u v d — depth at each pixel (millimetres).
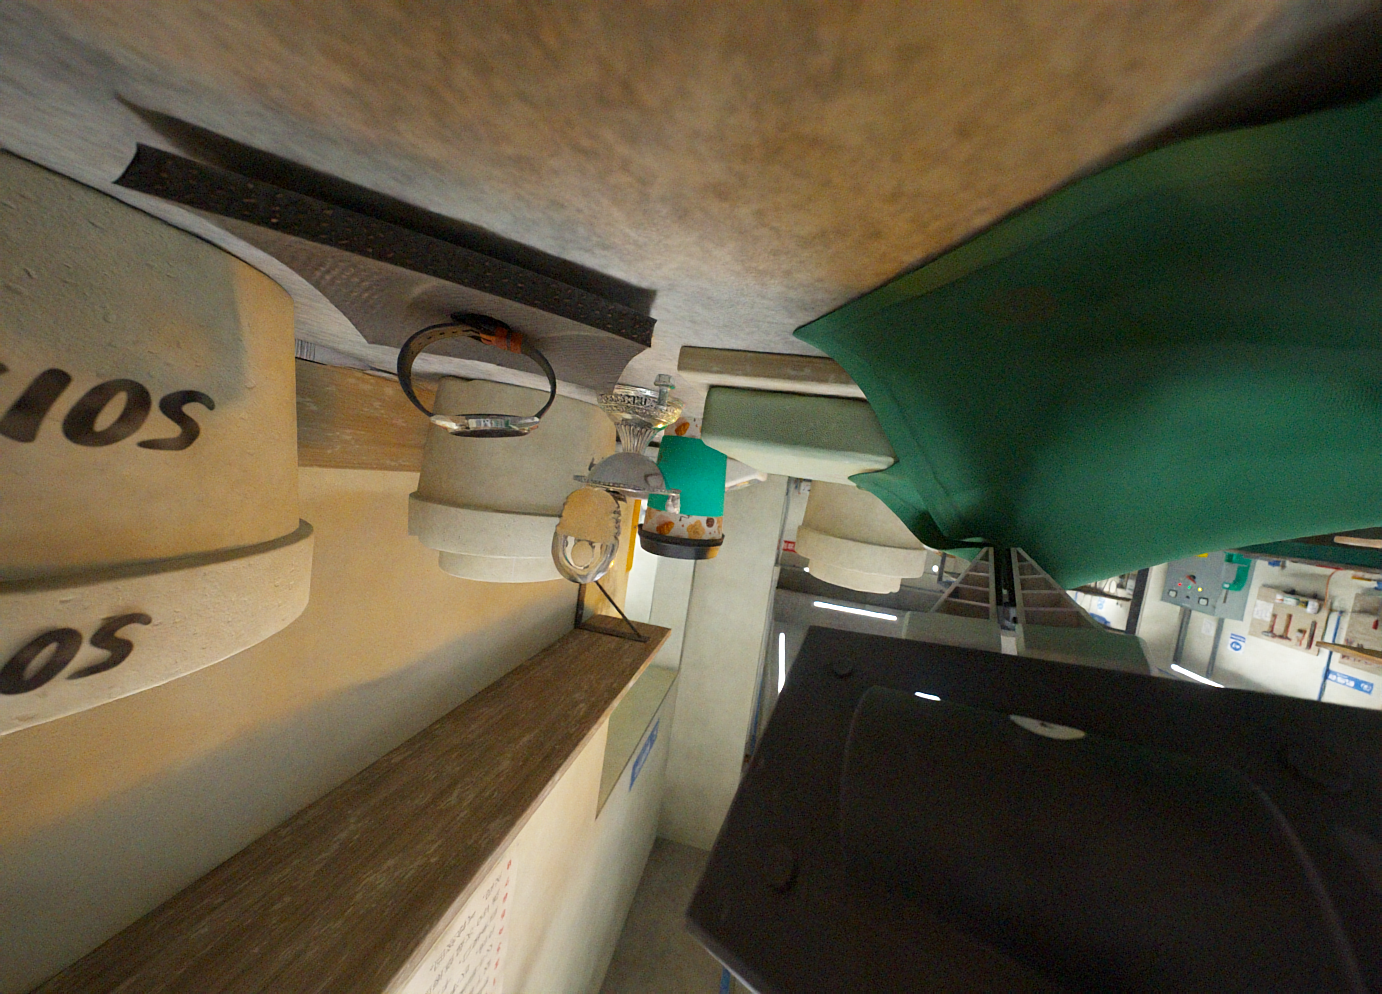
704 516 344
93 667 103
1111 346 92
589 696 655
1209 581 5007
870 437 150
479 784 454
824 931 62
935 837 59
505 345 145
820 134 55
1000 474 136
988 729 67
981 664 91
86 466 102
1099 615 6929
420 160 72
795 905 66
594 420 352
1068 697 79
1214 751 64
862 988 56
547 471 320
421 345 133
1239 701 69
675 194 71
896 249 78
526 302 97
